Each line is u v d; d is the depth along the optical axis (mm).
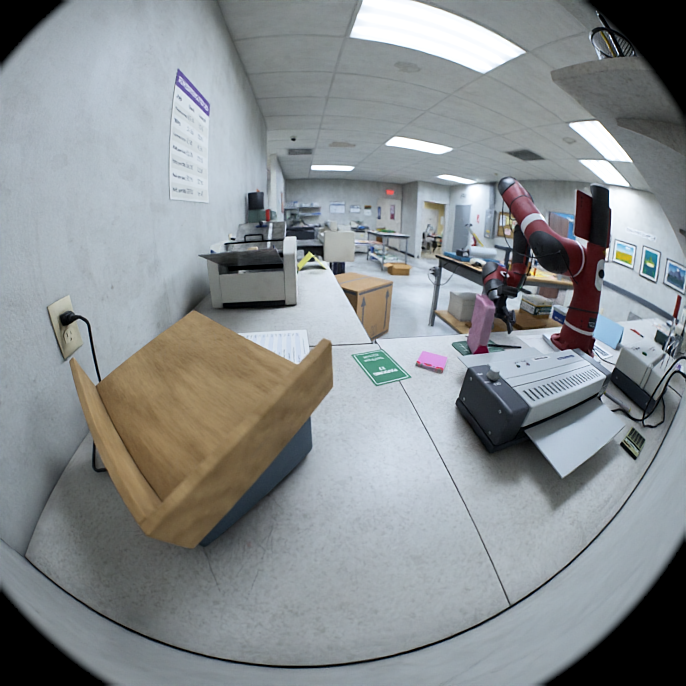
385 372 626
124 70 289
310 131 3353
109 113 328
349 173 7228
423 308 3724
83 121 255
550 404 333
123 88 329
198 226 1096
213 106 1011
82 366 388
